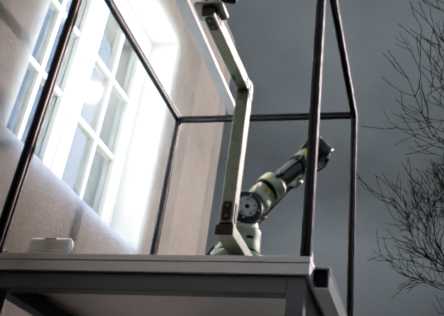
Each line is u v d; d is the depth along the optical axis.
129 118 2.778
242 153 1.563
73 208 2.075
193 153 3.150
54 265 1.366
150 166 2.680
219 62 3.619
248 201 1.695
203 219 3.241
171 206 2.853
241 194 1.700
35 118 1.591
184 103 3.067
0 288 1.375
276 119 2.476
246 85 1.640
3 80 1.764
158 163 2.740
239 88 1.650
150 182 2.652
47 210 1.934
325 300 1.354
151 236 2.636
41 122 1.596
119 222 2.564
